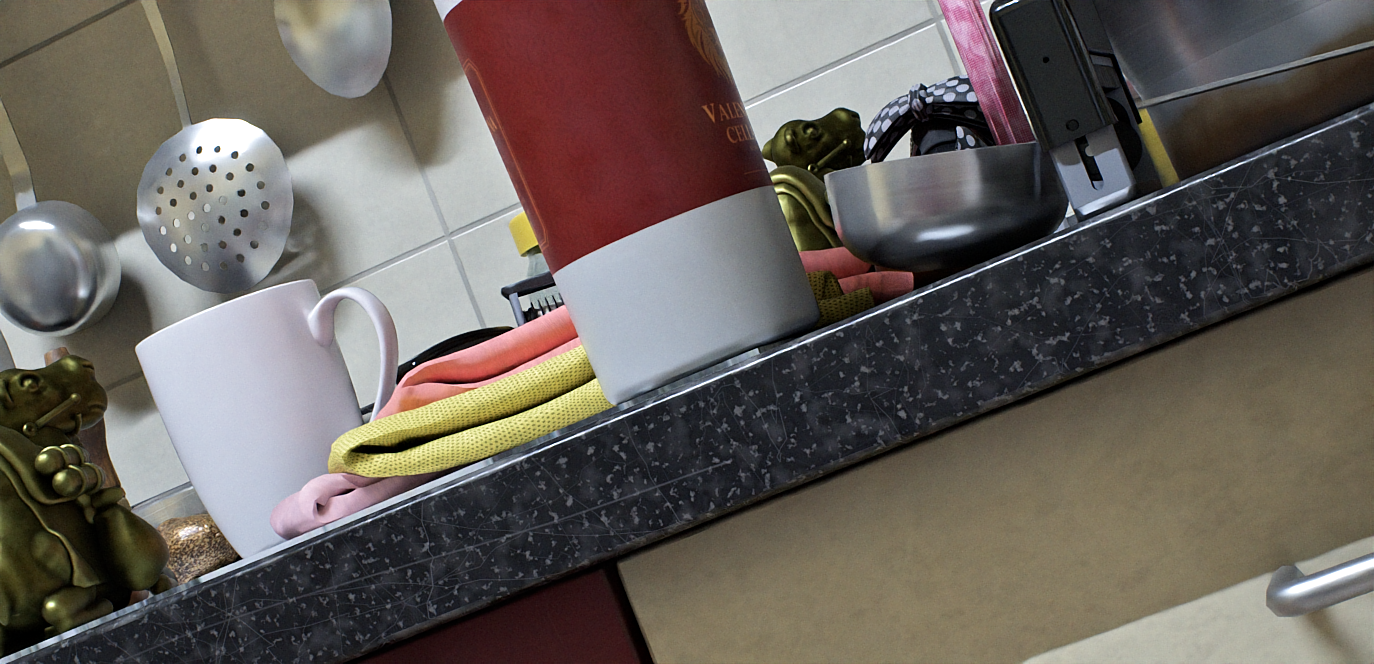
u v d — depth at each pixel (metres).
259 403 1.033
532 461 0.761
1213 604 0.738
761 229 0.779
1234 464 0.734
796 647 0.777
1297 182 0.689
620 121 0.767
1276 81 0.848
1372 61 0.832
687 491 0.747
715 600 0.784
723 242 0.769
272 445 1.034
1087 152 0.718
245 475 1.036
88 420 0.932
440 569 0.773
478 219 1.402
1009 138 0.863
